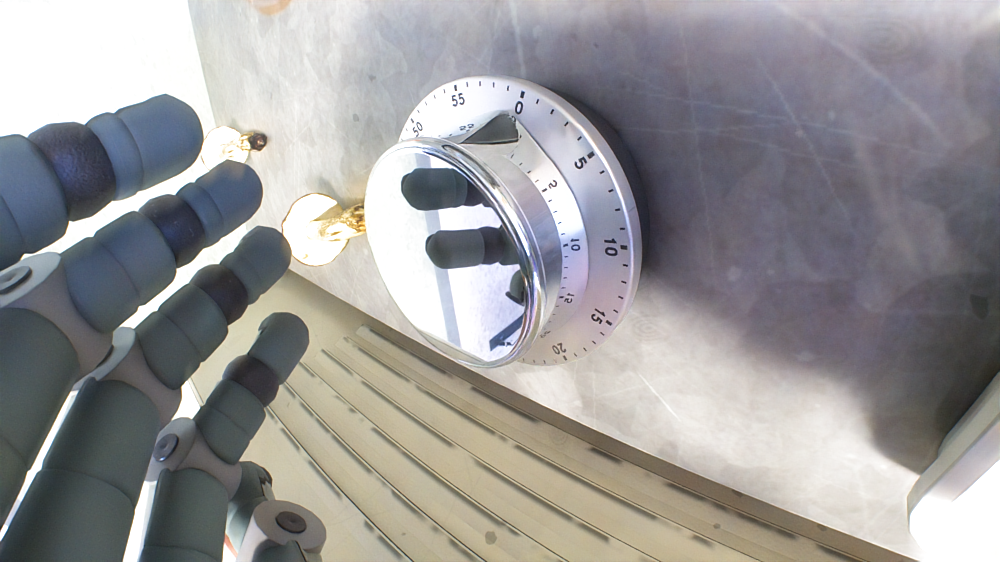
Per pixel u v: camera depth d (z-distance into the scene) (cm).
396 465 15.7
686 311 10.0
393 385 20.3
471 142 7.7
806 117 6.4
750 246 8.2
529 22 9.3
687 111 7.9
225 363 22.6
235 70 22.5
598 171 7.6
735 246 8.5
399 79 13.1
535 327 8.0
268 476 9.0
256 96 21.7
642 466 14.8
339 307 27.9
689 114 7.9
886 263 6.4
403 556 11.9
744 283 8.7
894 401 7.1
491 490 14.5
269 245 8.5
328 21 14.2
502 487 14.4
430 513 13.7
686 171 8.5
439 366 21.0
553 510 13.2
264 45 18.6
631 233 7.8
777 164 7.2
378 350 23.1
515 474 15.1
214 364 22.5
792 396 8.8
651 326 10.9
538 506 13.5
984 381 5.6
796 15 5.7
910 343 6.5
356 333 24.8
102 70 22.2
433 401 18.8
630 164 8.7
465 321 9.3
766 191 7.5
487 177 7.1
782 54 6.2
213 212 6.2
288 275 33.6
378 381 20.7
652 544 11.8
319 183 20.3
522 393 16.3
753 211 7.9
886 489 7.8
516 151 7.9
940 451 6.2
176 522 5.1
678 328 10.4
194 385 20.7
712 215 8.6
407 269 9.9
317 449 16.6
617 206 7.7
